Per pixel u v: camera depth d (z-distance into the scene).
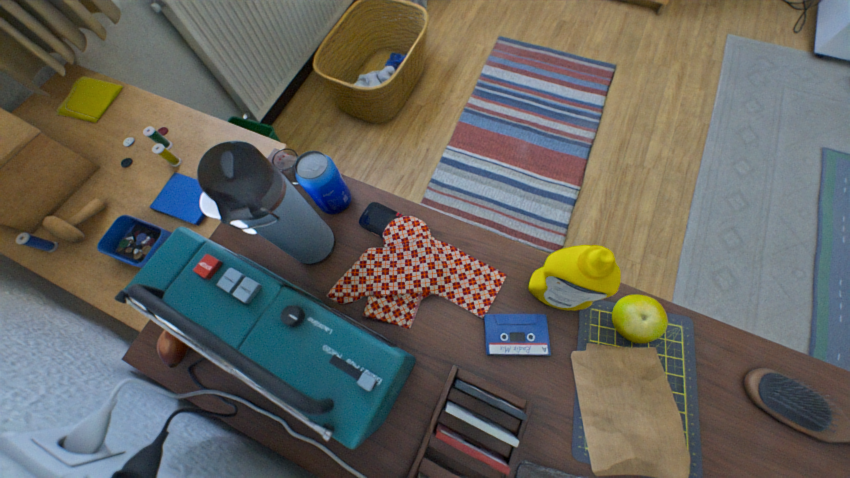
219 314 0.391
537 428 0.479
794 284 1.338
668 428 0.430
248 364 0.326
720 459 0.456
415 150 1.658
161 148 0.734
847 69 1.712
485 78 1.794
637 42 1.850
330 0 1.693
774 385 0.466
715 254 1.396
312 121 1.752
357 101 1.573
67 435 0.328
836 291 1.314
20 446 0.293
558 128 1.661
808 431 0.452
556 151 1.612
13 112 0.867
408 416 0.492
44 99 0.879
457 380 0.453
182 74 1.265
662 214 1.477
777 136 1.588
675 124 1.644
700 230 1.436
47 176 0.713
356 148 1.678
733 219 1.448
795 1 1.909
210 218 0.728
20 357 0.442
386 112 1.644
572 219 1.488
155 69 1.176
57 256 0.712
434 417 0.458
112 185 0.771
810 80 1.696
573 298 0.468
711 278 1.361
